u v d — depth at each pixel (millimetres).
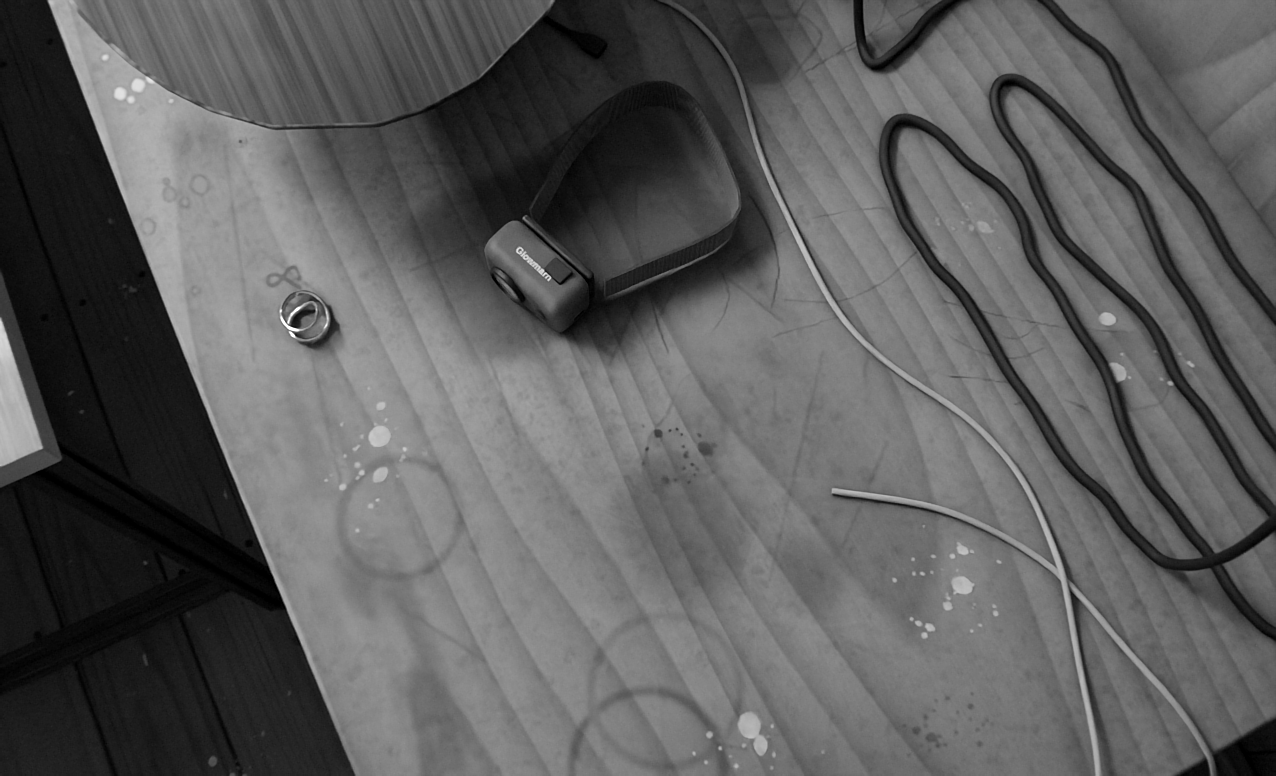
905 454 678
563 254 679
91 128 1751
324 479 674
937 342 698
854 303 705
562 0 766
